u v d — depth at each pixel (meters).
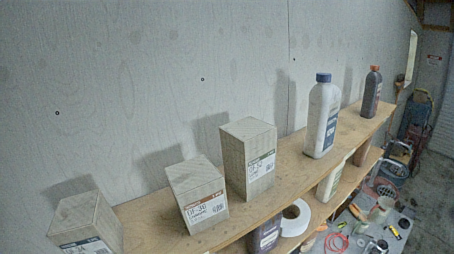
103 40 0.258
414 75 2.416
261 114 0.517
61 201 0.229
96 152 0.309
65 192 0.289
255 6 0.392
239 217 0.328
